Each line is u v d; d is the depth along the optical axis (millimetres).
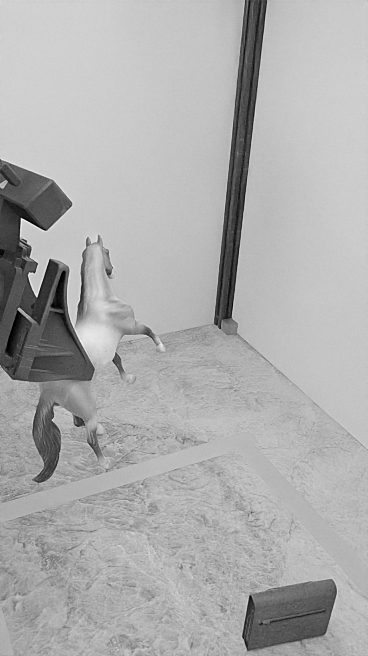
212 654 726
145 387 1193
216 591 801
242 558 850
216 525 899
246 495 955
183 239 1286
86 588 794
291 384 1231
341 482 993
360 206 980
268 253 1233
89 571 817
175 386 1202
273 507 937
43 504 915
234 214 1279
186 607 778
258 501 946
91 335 580
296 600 701
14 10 950
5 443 1029
